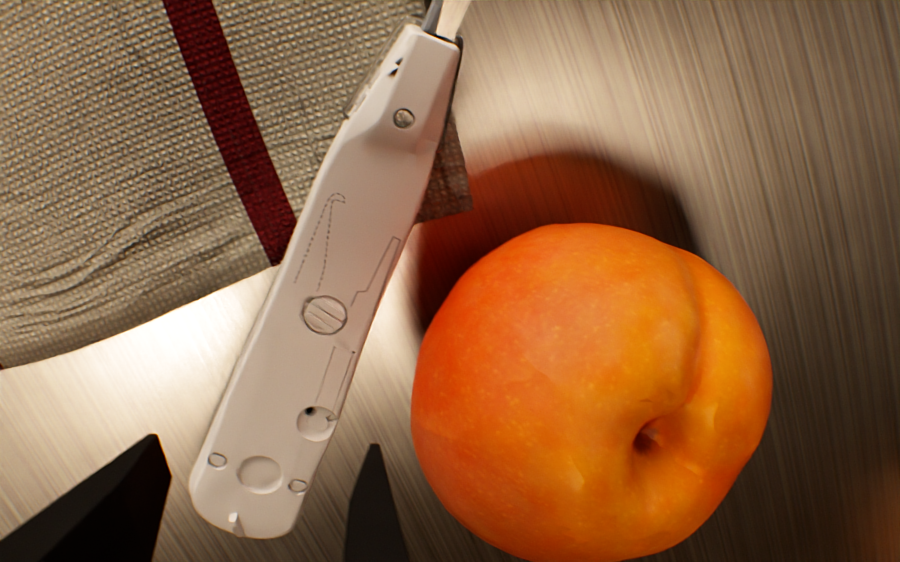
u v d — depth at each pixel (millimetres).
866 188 222
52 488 237
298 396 212
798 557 268
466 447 163
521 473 156
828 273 230
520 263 172
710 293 172
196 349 224
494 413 158
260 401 212
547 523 159
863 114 214
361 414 235
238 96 200
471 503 168
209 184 207
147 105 199
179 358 225
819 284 231
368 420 236
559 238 175
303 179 208
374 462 128
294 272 199
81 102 197
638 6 200
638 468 167
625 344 154
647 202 219
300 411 214
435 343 179
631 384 153
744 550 265
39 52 192
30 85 194
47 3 187
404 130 185
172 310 218
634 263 165
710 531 260
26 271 211
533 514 159
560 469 153
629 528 162
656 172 216
